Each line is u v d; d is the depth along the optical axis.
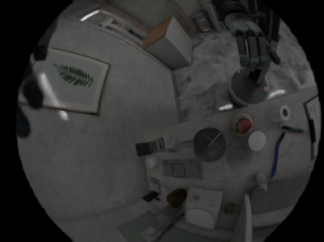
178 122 1.365
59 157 0.216
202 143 0.308
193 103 1.308
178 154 0.381
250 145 0.174
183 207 0.313
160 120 1.037
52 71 0.173
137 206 0.443
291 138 0.088
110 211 0.318
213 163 0.276
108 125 0.552
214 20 0.752
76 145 0.334
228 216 0.166
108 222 0.210
